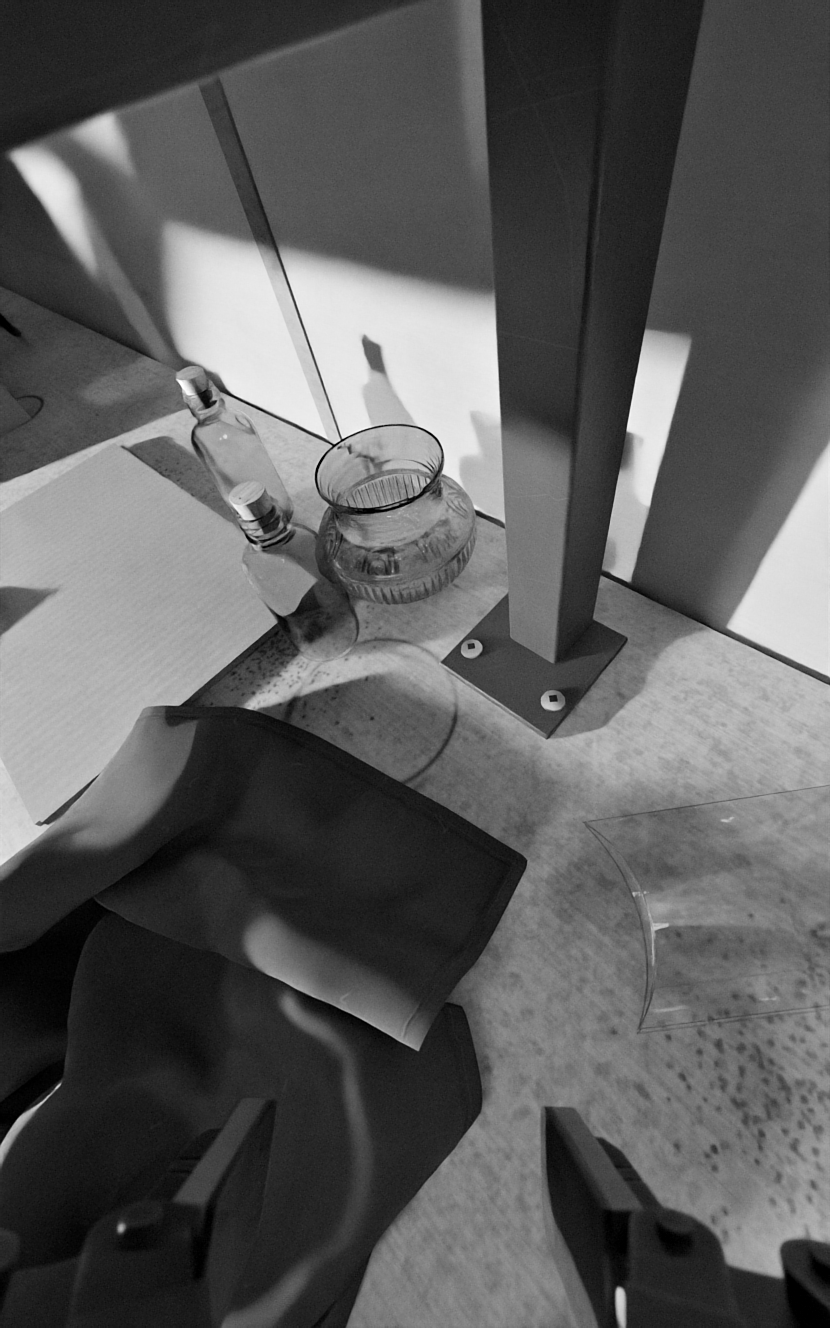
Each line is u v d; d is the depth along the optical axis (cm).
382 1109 15.5
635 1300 5.2
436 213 20.7
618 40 8.6
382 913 19.4
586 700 24.5
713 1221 14.8
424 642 27.7
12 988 19.1
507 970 18.9
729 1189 15.1
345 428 37.2
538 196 10.9
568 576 20.1
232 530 34.1
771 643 24.5
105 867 19.4
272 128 23.2
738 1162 15.4
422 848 21.4
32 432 47.4
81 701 27.8
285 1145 16.4
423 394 28.9
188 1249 6.2
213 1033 19.0
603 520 19.9
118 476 39.7
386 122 19.5
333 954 17.0
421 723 25.0
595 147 9.7
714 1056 16.8
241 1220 8.5
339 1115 15.6
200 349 44.4
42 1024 17.7
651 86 9.7
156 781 22.3
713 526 22.1
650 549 25.5
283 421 43.3
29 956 20.4
